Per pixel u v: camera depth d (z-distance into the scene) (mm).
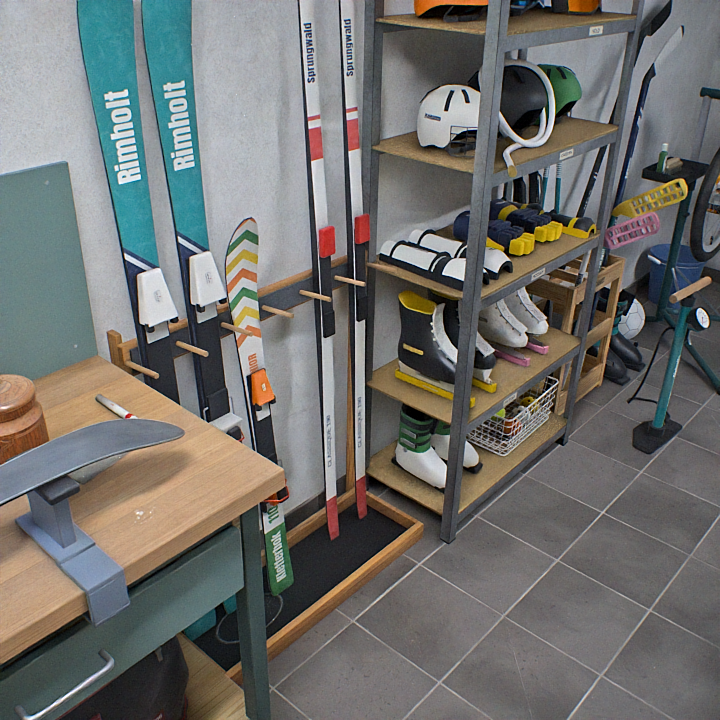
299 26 1766
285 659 2057
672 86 3634
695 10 3543
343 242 2224
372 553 2387
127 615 1216
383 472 2607
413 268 2200
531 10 2237
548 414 2935
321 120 1993
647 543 2472
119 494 1275
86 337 1641
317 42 1891
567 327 2839
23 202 1436
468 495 2511
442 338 2319
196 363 1813
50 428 1434
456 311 2384
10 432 1224
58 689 1156
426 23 1863
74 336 1618
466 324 2087
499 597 2263
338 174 2110
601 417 3106
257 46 1760
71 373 1608
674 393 3277
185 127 1611
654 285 4012
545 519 2566
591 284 2609
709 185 2784
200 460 1360
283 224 2018
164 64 1532
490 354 2380
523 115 2256
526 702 1954
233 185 1848
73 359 1635
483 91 1801
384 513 2540
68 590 1089
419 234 2348
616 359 3333
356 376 2283
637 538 2492
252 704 1625
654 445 2914
